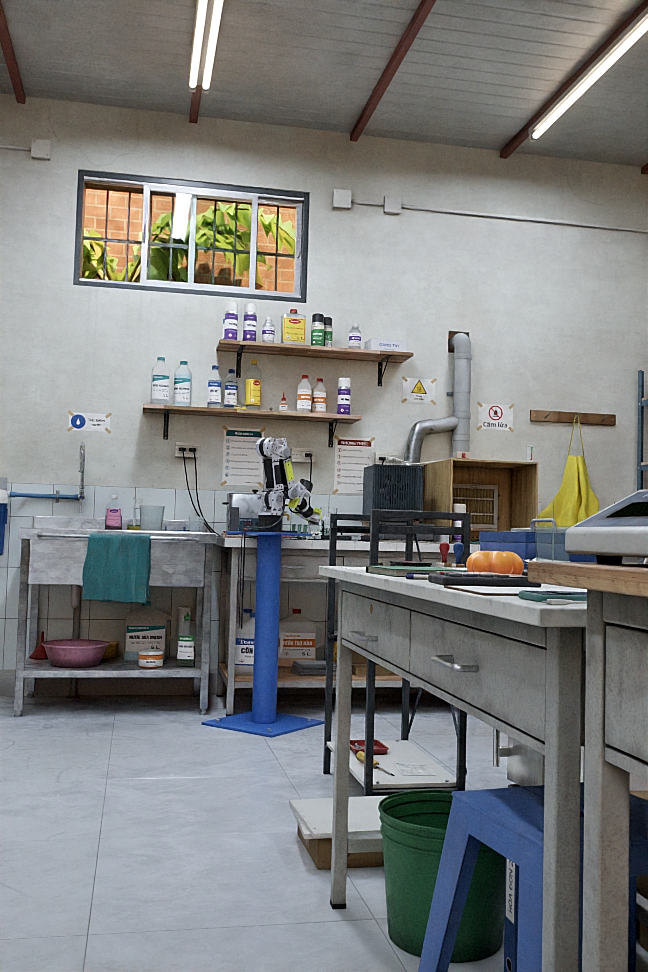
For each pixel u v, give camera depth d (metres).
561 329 5.188
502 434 5.088
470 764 3.393
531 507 4.681
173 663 4.375
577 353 5.200
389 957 1.811
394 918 1.859
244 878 2.205
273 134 4.918
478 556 1.585
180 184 4.817
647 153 5.146
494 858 1.812
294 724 3.963
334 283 4.943
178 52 4.206
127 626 4.434
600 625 0.816
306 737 3.771
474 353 5.079
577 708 1.009
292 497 4.120
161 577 4.142
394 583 1.505
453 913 1.374
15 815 2.639
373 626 1.792
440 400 5.027
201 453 4.759
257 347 4.676
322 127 4.935
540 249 5.187
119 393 4.693
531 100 4.567
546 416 5.104
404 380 4.991
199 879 2.191
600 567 0.740
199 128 4.841
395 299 5.006
